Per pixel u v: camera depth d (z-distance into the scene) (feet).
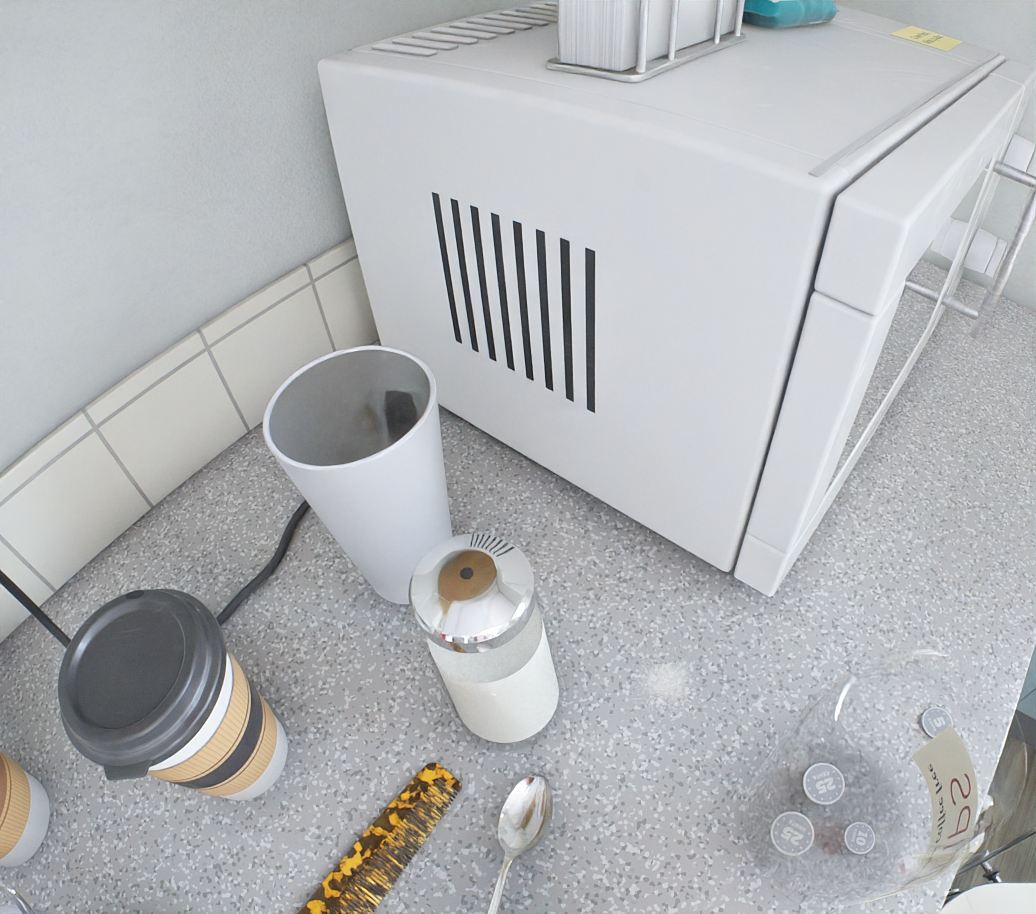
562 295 1.090
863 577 1.425
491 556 0.880
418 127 1.010
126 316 1.150
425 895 0.949
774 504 1.127
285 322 1.520
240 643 1.203
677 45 1.024
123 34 0.842
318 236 1.508
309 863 0.954
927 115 0.983
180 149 1.076
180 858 0.914
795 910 0.976
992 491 1.622
